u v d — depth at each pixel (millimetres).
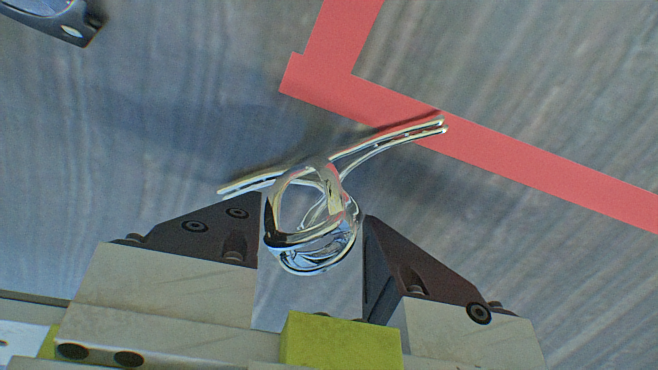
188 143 238
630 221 244
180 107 225
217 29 199
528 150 223
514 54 195
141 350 121
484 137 221
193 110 225
